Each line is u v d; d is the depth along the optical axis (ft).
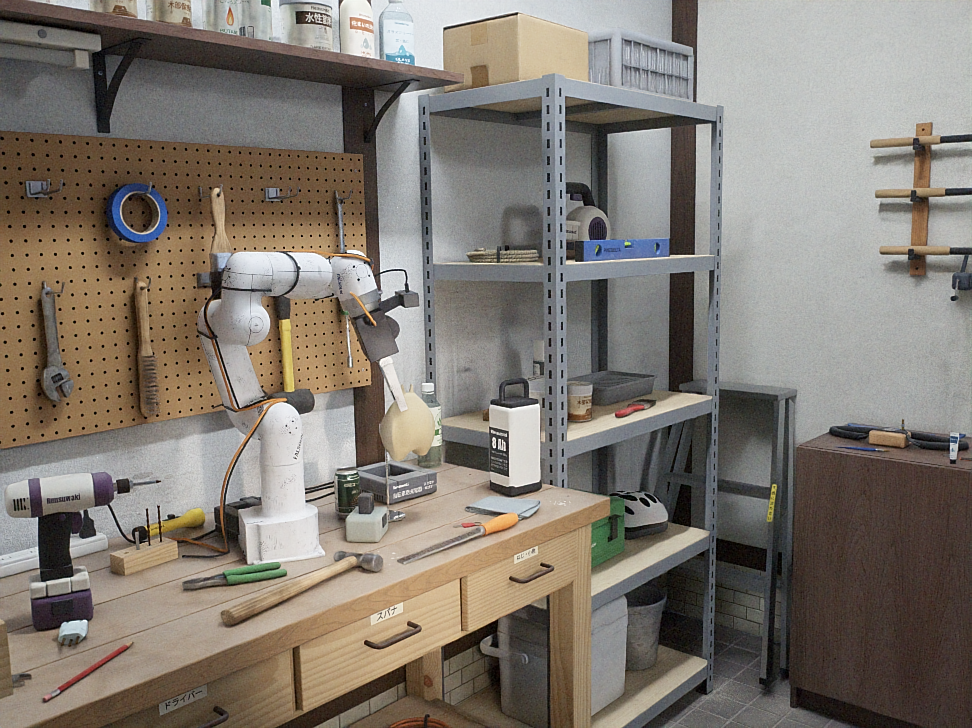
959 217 8.771
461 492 6.871
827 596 8.662
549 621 7.385
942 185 8.838
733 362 10.540
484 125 8.323
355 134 7.200
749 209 10.191
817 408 9.937
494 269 7.347
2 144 5.215
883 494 8.198
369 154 7.323
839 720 8.855
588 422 7.918
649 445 10.921
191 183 6.119
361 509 5.819
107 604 4.859
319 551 5.579
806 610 8.821
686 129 10.572
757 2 9.848
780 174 9.906
